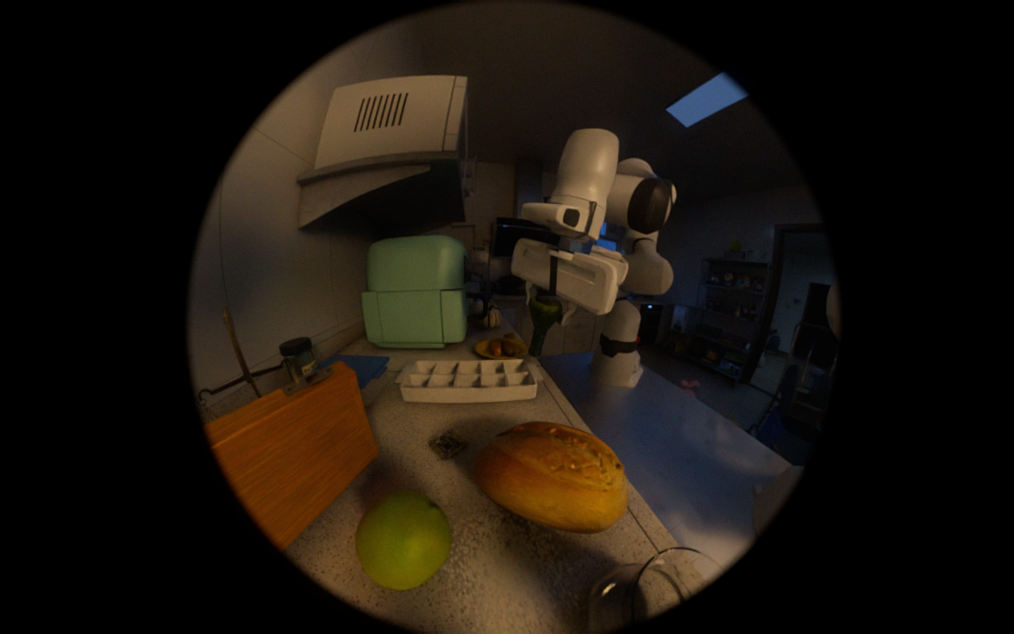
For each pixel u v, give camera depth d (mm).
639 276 390
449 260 424
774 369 1391
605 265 212
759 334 1142
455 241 436
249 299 138
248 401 115
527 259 309
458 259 445
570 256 245
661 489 168
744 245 1229
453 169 307
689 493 145
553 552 80
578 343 2145
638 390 445
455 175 333
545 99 831
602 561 66
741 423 793
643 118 791
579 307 272
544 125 1140
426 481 138
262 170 103
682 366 1936
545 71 577
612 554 70
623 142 1159
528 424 154
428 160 260
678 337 2422
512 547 85
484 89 743
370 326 417
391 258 384
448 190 409
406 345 449
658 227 221
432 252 401
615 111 815
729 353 1418
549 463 105
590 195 195
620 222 259
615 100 709
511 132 1267
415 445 181
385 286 399
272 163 115
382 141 227
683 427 280
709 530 83
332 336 373
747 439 184
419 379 301
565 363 628
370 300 400
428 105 221
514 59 499
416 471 147
